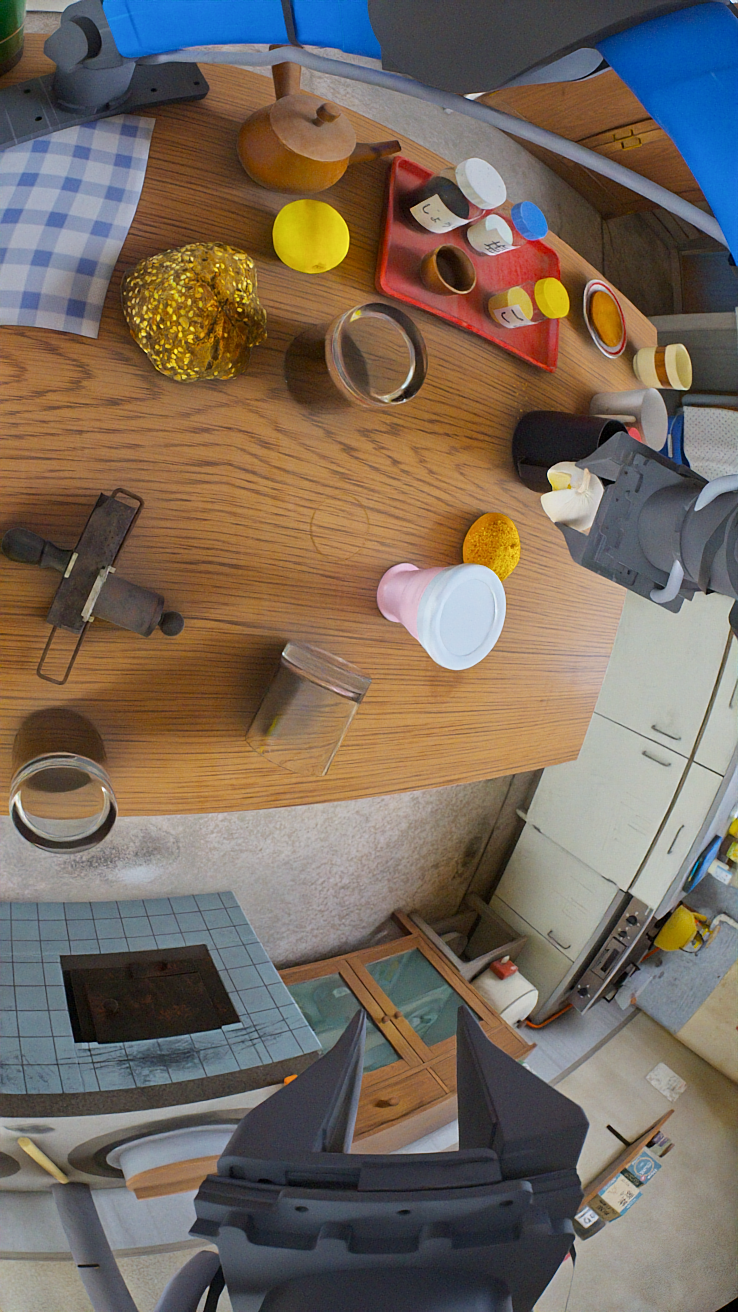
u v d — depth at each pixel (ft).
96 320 1.053
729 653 3.821
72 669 1.270
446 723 1.870
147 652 1.342
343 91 2.897
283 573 1.439
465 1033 0.383
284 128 0.848
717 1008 3.887
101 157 0.899
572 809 5.424
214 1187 0.201
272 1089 2.559
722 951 4.201
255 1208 0.180
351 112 1.084
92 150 0.882
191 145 0.975
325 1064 0.357
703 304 5.195
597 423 1.339
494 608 1.377
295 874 4.924
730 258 0.331
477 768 2.032
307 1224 0.167
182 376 1.135
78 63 0.570
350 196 1.188
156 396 1.173
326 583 1.502
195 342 1.066
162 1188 2.104
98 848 3.961
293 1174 0.216
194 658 1.400
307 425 1.350
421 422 1.489
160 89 0.843
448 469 1.574
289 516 1.401
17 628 1.185
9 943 3.269
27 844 3.688
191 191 1.028
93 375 1.097
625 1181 2.050
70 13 0.423
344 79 2.846
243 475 1.319
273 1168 0.216
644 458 0.897
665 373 1.708
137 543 1.257
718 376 4.627
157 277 0.989
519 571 1.826
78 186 0.910
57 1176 2.032
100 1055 2.518
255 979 3.558
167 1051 2.697
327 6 0.309
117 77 0.694
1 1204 1.865
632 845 4.563
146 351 1.093
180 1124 2.352
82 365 1.079
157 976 3.359
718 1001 3.925
